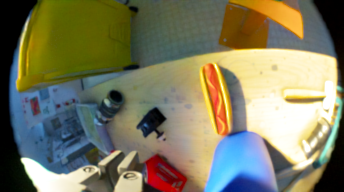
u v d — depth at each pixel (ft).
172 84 0.800
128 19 3.032
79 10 1.230
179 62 0.734
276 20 0.568
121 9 2.503
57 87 4.948
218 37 2.596
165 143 0.993
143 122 0.886
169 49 3.317
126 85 1.019
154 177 0.825
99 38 2.165
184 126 0.848
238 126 0.660
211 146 0.790
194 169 0.938
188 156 0.919
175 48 3.226
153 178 0.810
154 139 1.044
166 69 0.789
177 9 2.796
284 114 0.471
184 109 0.810
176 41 3.147
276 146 0.526
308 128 0.326
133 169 0.193
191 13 2.673
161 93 0.860
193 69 0.706
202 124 0.777
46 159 2.646
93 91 1.458
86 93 1.675
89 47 1.941
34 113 2.367
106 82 1.188
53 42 0.910
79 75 2.419
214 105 0.613
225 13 2.227
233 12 2.109
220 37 2.538
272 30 1.735
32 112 2.154
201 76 0.601
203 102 0.734
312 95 0.260
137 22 3.539
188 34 2.930
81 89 7.431
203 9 2.481
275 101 0.498
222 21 2.386
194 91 0.742
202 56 0.657
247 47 2.280
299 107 0.387
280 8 0.454
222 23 2.408
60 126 9.248
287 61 0.390
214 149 0.785
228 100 0.574
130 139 1.258
